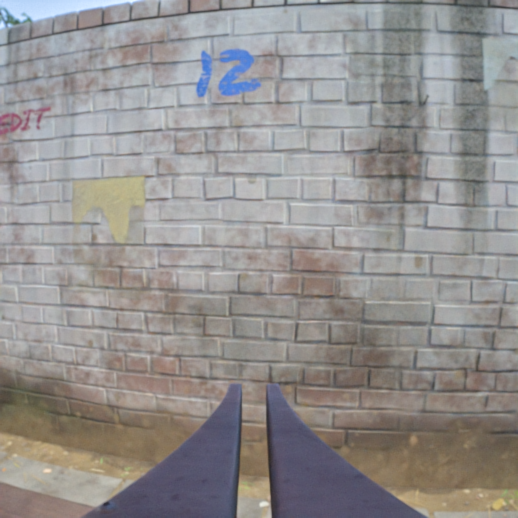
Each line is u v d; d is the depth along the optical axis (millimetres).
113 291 1777
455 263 1516
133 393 1831
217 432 102
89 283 1794
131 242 1729
